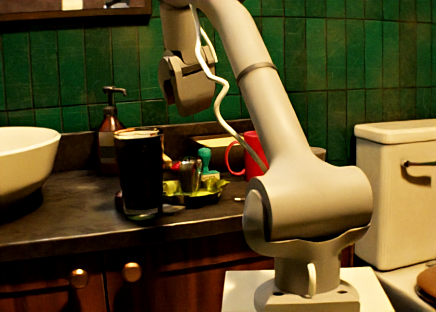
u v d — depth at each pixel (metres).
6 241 0.728
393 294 1.336
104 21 1.187
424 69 1.540
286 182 0.460
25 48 1.134
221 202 0.916
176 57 0.917
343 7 1.402
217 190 0.967
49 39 1.149
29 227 0.793
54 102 1.181
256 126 0.533
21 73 1.141
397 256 1.399
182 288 0.858
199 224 0.820
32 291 0.769
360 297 0.514
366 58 1.457
